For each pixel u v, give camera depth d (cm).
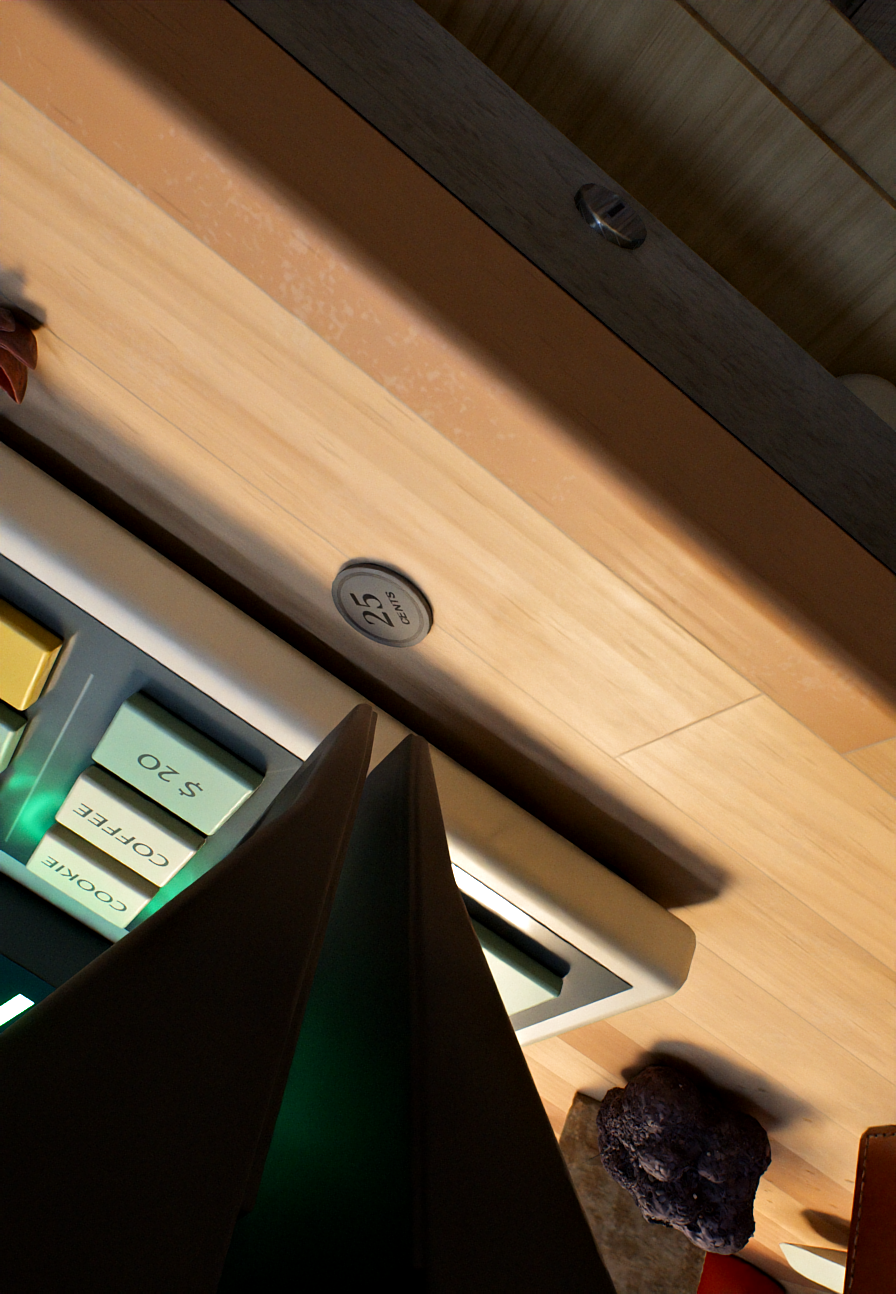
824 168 44.9
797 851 17.2
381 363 12.8
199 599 17.9
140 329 14.5
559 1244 6.3
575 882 18.8
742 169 46.6
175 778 19.0
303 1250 6.5
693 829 18.2
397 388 13.0
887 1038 21.2
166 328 14.3
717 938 21.2
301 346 13.3
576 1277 6.1
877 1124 25.2
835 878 17.3
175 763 18.7
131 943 5.9
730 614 13.4
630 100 46.5
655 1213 26.4
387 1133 6.5
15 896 27.2
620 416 13.3
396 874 9.1
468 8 46.7
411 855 9.1
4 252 14.6
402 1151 6.2
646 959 18.8
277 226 11.9
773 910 19.2
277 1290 6.4
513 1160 6.6
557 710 17.2
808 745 14.8
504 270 13.7
